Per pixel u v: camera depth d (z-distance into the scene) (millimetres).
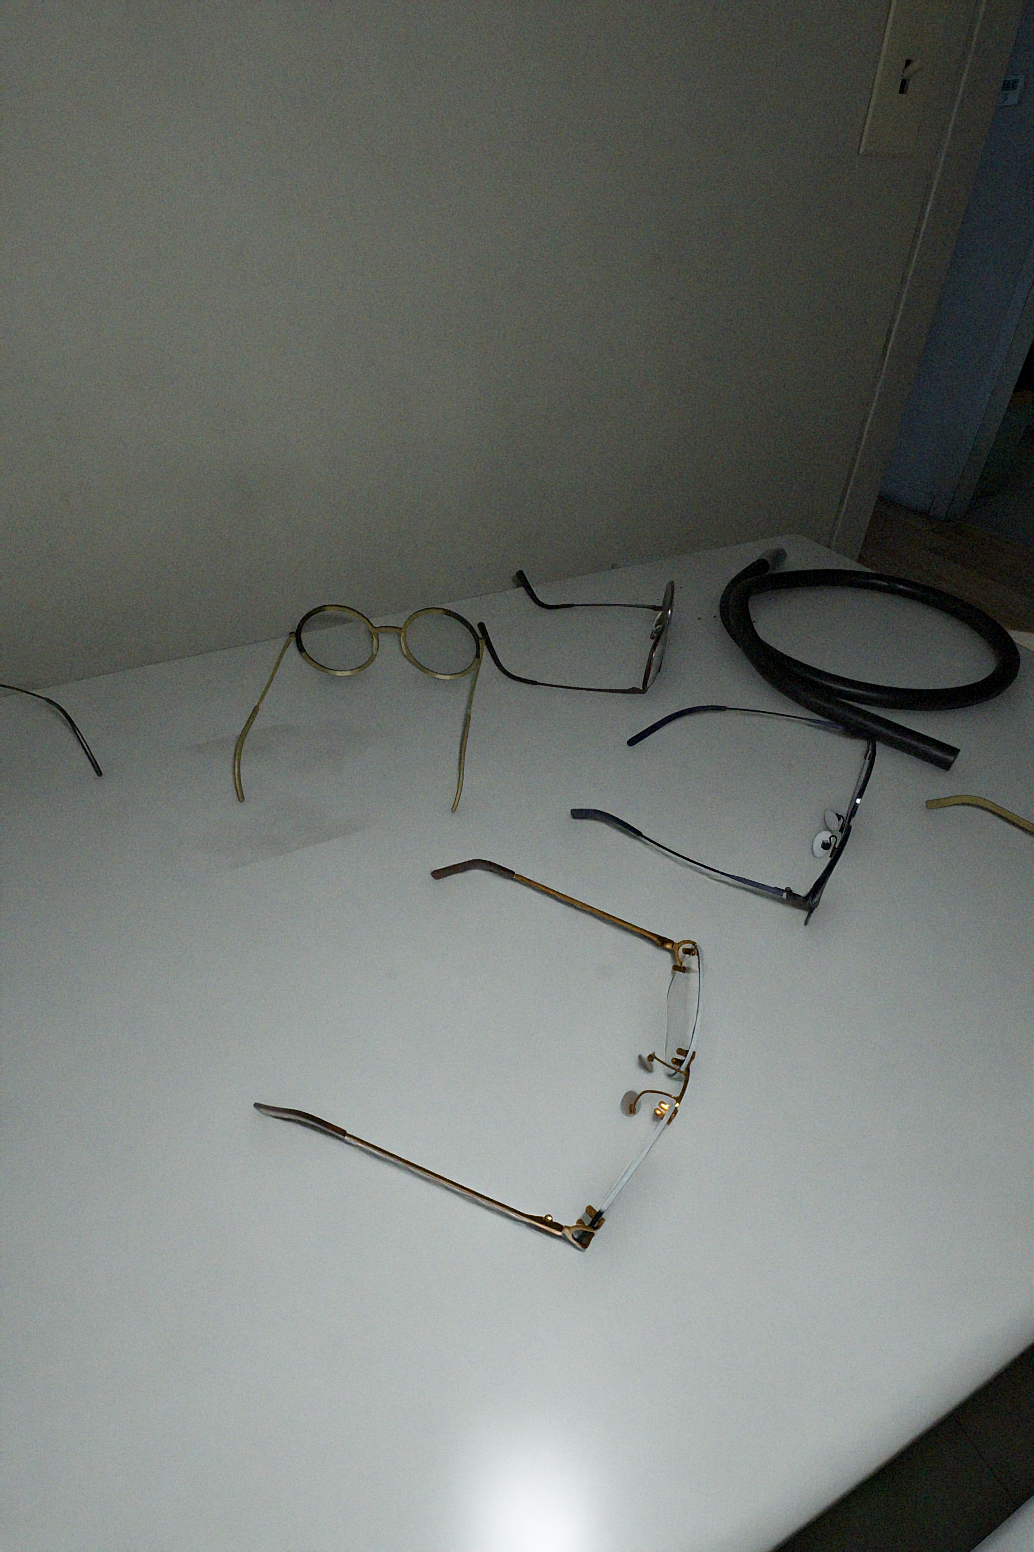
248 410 550
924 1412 200
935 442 3018
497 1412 200
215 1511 183
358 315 542
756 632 510
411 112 480
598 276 599
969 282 2701
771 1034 293
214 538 595
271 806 403
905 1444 198
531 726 462
